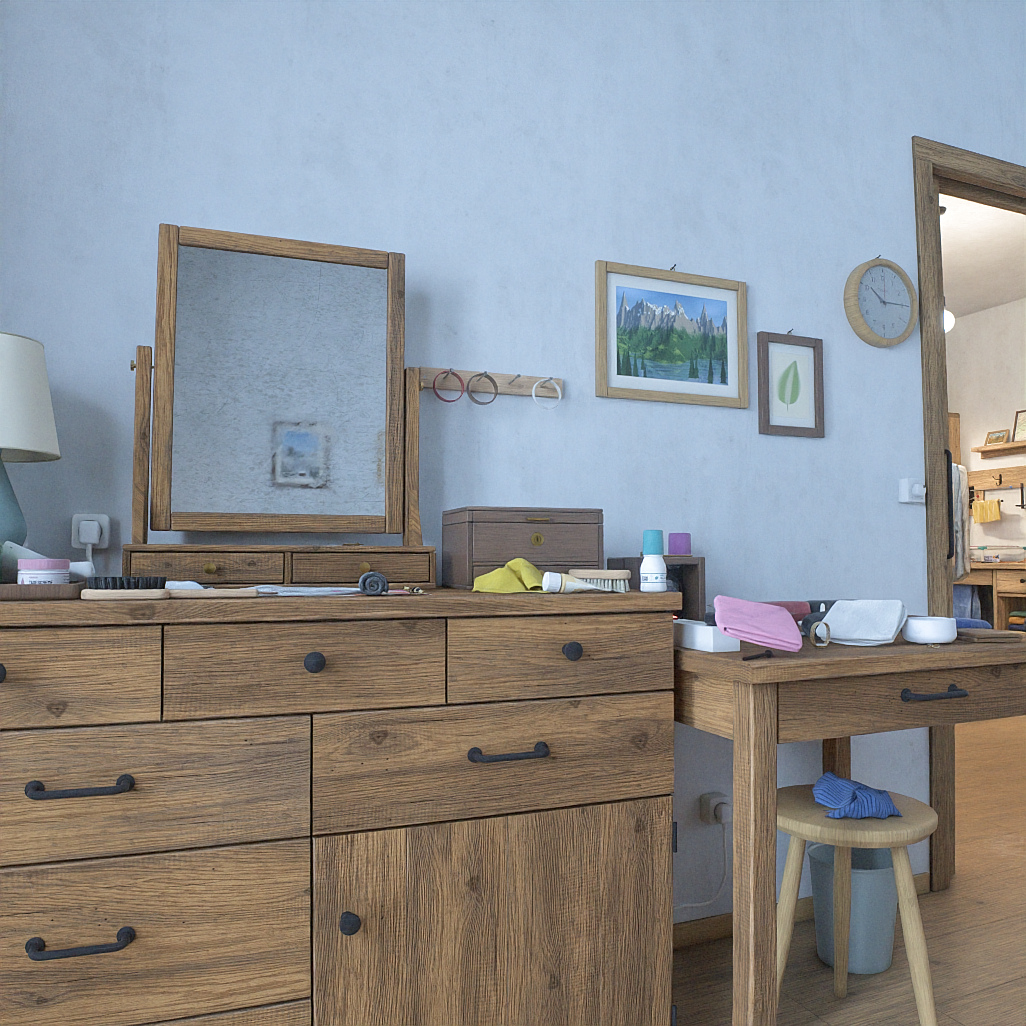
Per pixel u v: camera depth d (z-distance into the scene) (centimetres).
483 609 128.1
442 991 124.1
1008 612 578.7
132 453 157.8
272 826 116.4
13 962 103.7
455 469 181.3
